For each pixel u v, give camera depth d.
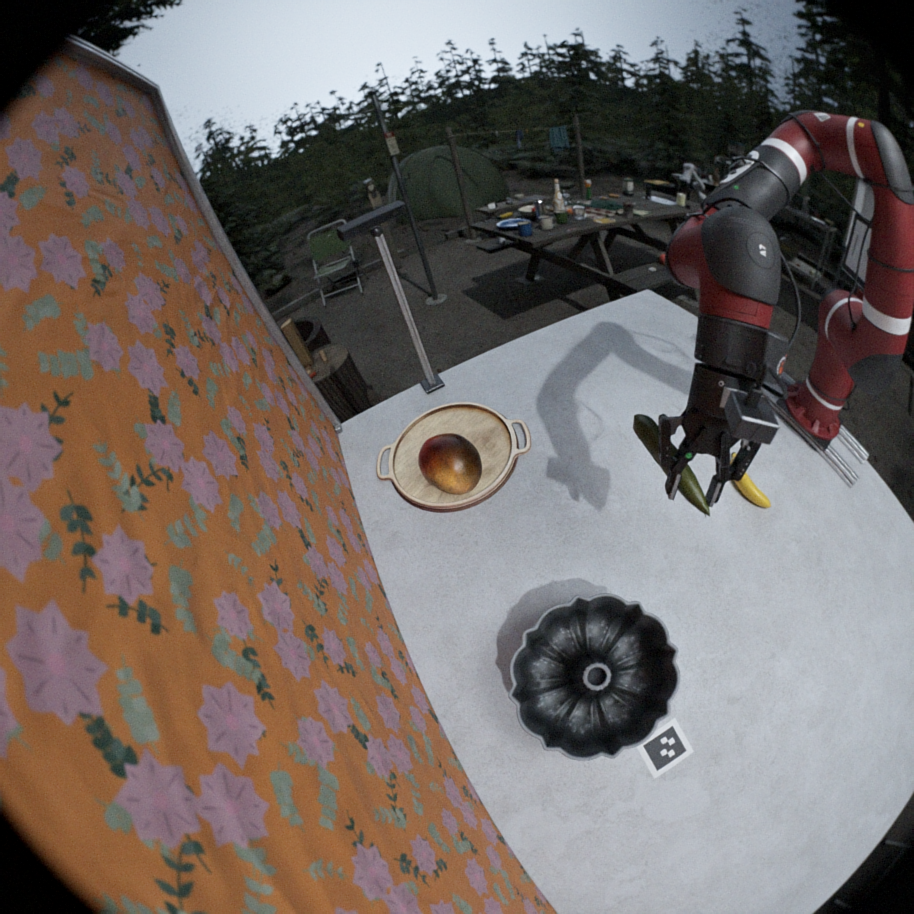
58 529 0.082
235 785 0.103
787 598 0.437
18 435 0.062
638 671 0.452
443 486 0.687
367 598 0.533
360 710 0.298
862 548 0.408
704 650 0.446
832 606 0.382
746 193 0.250
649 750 0.371
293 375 0.740
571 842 0.295
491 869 0.224
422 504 0.735
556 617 0.509
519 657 0.460
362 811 0.176
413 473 0.805
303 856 0.093
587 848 0.280
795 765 0.234
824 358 0.486
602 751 0.335
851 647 0.311
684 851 0.217
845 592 0.382
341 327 3.062
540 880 0.251
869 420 1.242
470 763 0.422
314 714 0.226
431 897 0.125
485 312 2.626
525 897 0.199
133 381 0.185
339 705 0.270
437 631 0.580
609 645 0.497
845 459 0.540
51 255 0.075
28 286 0.059
